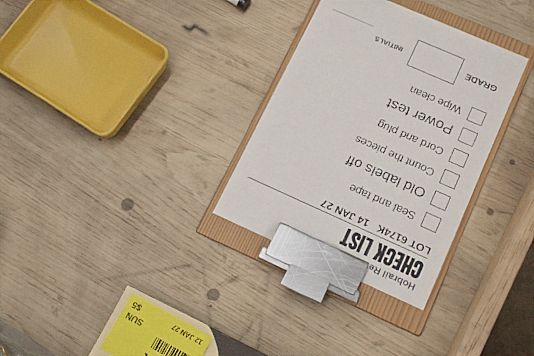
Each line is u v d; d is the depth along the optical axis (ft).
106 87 2.480
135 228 2.364
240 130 2.450
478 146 2.421
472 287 2.313
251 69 2.507
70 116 2.367
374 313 2.283
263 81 2.495
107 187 2.400
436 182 2.390
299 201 2.375
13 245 2.351
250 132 2.438
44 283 2.319
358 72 2.491
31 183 2.404
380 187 2.386
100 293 2.311
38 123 2.458
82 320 2.289
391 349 2.264
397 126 2.440
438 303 2.300
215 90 2.487
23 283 2.319
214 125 2.455
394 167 2.404
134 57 2.509
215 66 2.510
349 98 2.466
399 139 2.428
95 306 2.300
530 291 5.112
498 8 2.564
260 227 2.353
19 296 2.309
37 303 2.303
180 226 2.366
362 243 2.339
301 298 2.305
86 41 2.525
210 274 2.325
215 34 2.541
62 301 2.304
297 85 2.479
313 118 2.448
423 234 2.346
